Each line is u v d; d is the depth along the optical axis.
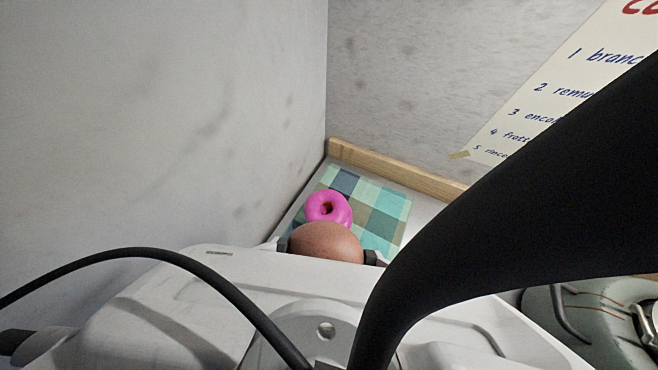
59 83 0.116
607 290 0.263
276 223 0.500
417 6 0.263
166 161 0.185
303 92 0.355
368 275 0.112
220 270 0.103
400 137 0.425
